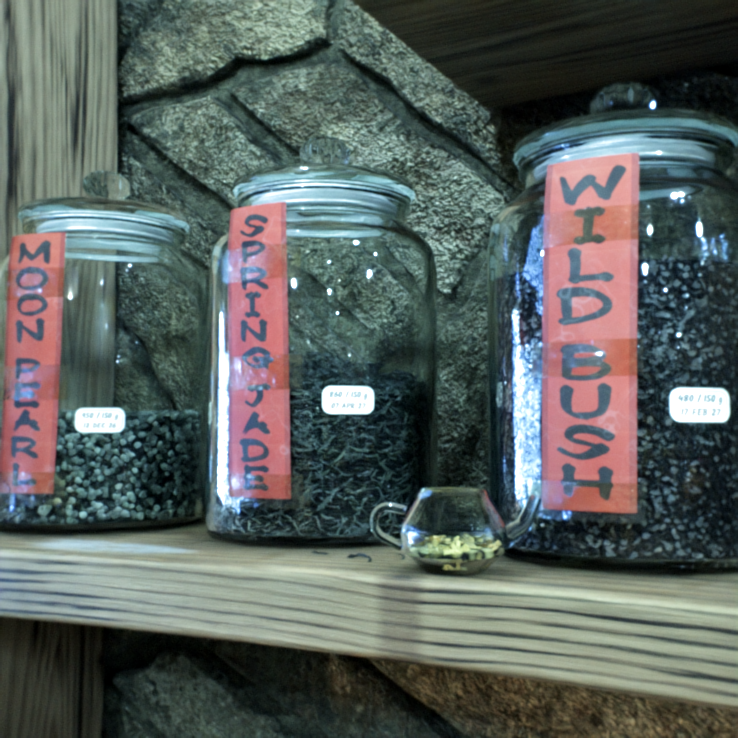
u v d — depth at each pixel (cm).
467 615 49.7
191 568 58.4
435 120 85.3
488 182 84.2
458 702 81.0
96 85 98.9
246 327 65.5
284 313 64.3
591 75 74.1
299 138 93.4
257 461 64.3
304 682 89.1
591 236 54.3
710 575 53.8
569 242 54.9
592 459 53.6
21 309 75.4
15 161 89.7
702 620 44.3
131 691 97.2
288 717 90.8
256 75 97.4
